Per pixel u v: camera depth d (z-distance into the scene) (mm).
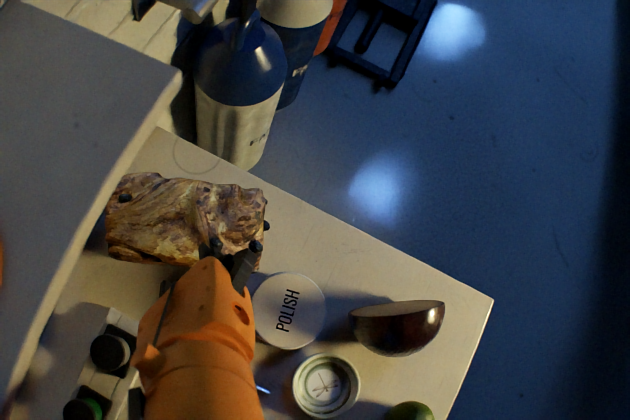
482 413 1565
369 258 691
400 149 1766
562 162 1925
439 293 699
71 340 575
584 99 2070
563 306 1743
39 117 236
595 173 1958
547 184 1873
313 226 687
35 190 225
